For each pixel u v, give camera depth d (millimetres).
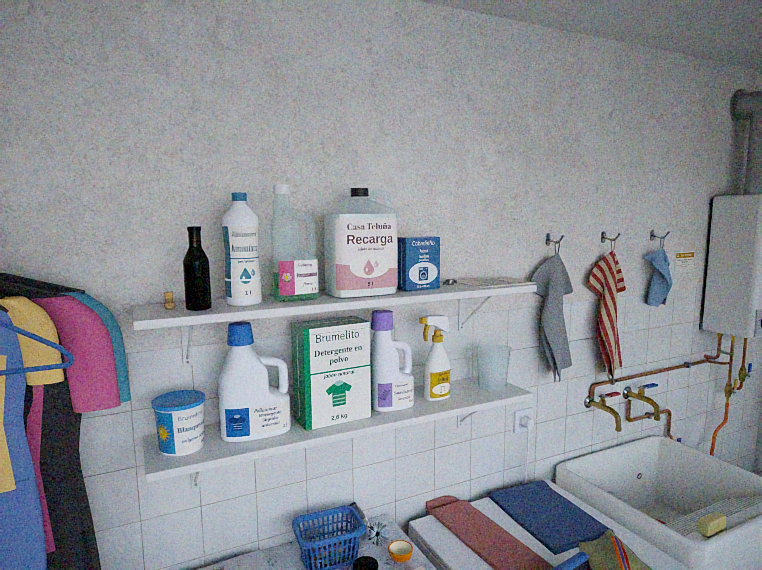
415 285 1451
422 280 1460
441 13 1536
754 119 2136
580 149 1851
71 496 1053
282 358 1451
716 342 2373
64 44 1136
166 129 1247
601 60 1842
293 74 1365
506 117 1689
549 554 1495
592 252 1943
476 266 1711
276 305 1239
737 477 1921
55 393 1007
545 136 1772
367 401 1408
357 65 1441
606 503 1747
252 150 1343
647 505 2196
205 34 1259
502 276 1765
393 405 1453
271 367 1440
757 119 2124
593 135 1870
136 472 1317
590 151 1874
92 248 1209
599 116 1872
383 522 1623
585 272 1940
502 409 1842
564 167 1828
